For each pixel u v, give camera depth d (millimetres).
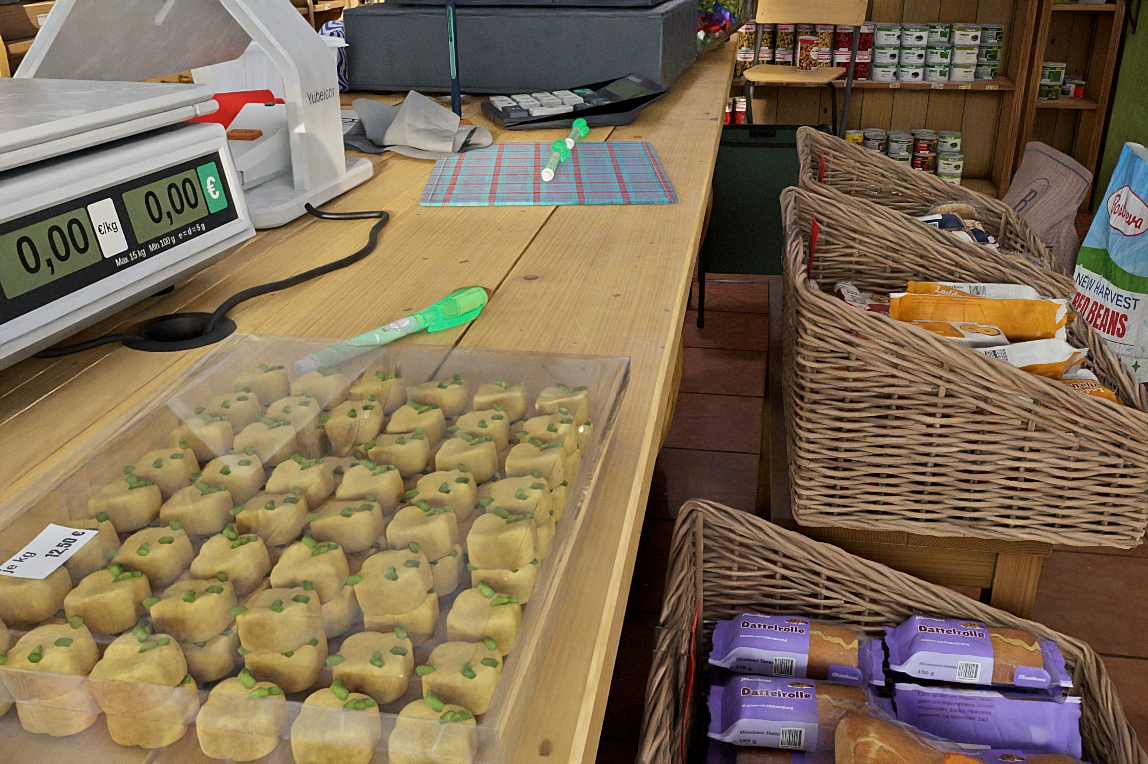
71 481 434
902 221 1502
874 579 1105
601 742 1612
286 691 305
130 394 515
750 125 3281
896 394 1096
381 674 298
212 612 305
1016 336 1253
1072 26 4540
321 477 378
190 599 301
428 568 328
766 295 3557
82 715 290
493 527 346
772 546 1115
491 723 300
